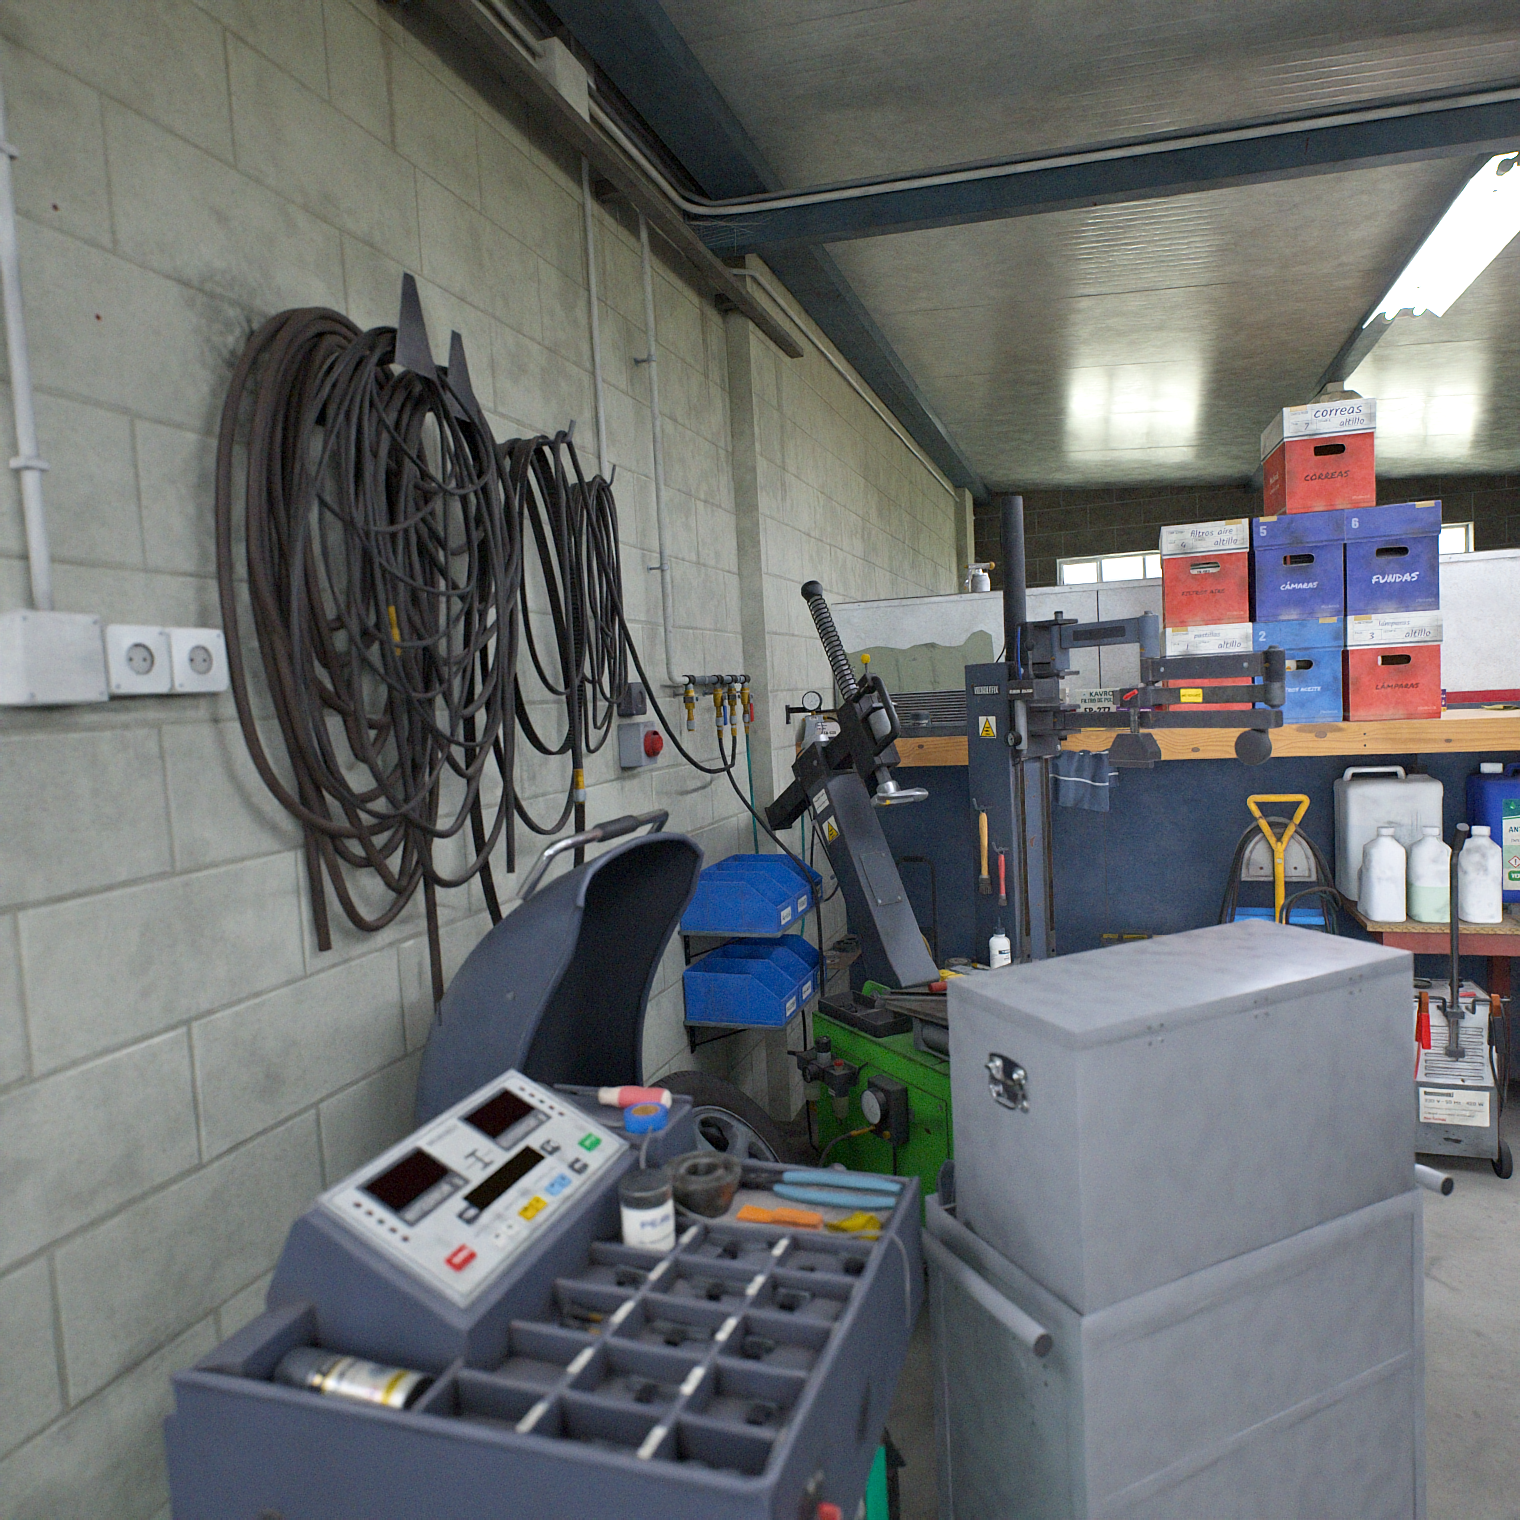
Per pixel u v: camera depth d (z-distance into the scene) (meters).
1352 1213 1.373
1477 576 3.479
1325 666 3.159
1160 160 2.659
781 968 3.098
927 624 4.100
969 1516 1.440
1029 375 5.198
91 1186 1.222
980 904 3.107
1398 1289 1.426
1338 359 4.706
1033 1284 1.258
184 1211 1.340
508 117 2.154
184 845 1.356
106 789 1.253
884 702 2.772
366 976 1.677
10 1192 1.133
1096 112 2.745
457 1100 1.570
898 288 4.047
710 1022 2.848
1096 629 2.703
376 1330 0.964
